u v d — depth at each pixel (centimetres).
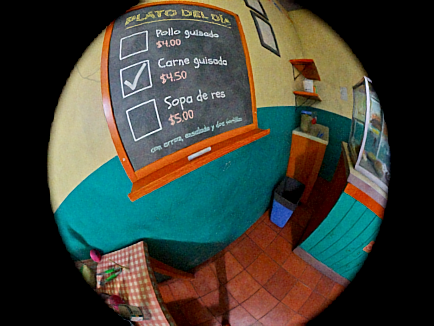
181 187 39.8
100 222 20.1
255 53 34.8
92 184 17.2
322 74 62.5
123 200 26.5
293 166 100.4
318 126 96.8
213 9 12.9
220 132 40.3
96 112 13.2
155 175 28.0
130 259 23.2
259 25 25.6
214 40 22.9
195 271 69.4
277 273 54.0
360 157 15.2
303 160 86.8
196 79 27.5
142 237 34.8
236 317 26.3
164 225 40.4
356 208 16.0
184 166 27.6
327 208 40.0
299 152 88.4
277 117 62.8
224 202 58.8
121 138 21.0
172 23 12.1
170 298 41.2
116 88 14.6
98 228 19.2
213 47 24.4
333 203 32.6
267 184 86.5
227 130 41.8
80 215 12.3
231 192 59.1
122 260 21.2
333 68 40.1
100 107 13.7
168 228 42.3
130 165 24.5
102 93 11.7
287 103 66.7
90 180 16.4
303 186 81.4
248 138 38.1
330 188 52.5
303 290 27.4
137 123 22.8
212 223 59.9
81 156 12.5
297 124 93.4
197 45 21.5
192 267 71.9
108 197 22.3
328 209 37.1
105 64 7.6
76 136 9.5
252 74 37.3
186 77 25.5
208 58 25.9
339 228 25.3
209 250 73.3
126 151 23.1
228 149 34.4
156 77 20.6
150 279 18.7
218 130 39.5
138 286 14.2
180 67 23.0
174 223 43.4
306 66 46.1
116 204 24.9
